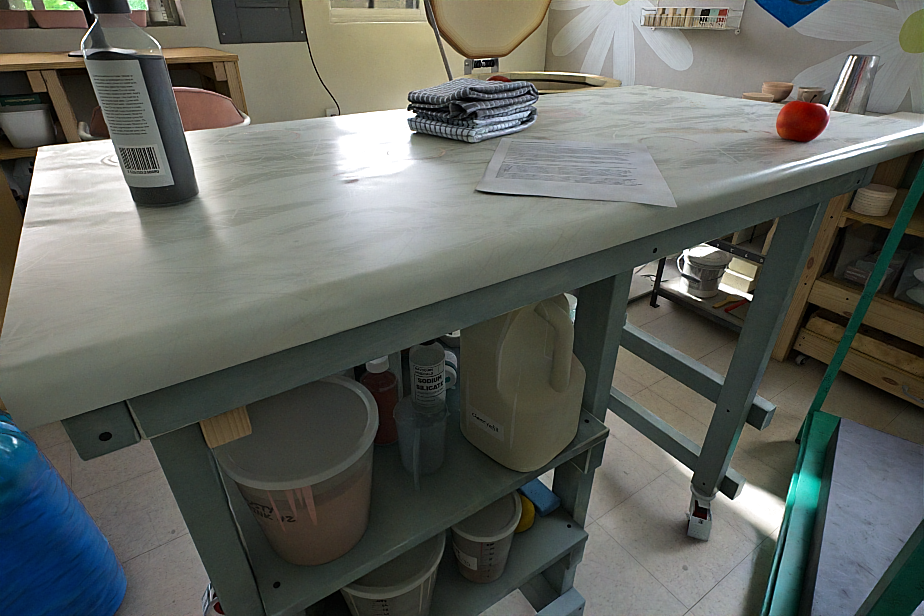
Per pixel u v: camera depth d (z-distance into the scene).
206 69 1.966
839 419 1.596
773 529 1.431
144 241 0.450
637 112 1.013
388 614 0.693
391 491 0.681
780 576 1.154
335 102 2.534
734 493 1.341
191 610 1.236
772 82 2.223
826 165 0.725
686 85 2.600
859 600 1.005
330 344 0.435
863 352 1.879
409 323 0.474
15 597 1.011
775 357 2.118
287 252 0.430
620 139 0.804
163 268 0.403
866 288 1.412
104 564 1.181
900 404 1.884
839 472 1.283
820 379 2.011
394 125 0.896
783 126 0.785
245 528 0.632
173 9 2.248
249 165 0.667
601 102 1.120
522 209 0.523
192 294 0.367
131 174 0.508
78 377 0.303
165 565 1.335
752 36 2.287
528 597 1.115
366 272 0.398
